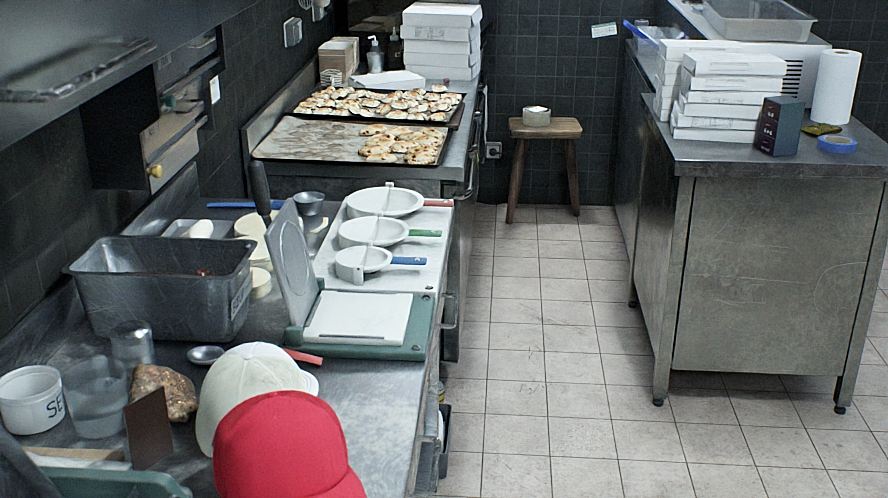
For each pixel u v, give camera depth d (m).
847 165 2.588
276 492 1.137
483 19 3.952
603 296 3.755
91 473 0.850
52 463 1.184
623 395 3.069
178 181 2.165
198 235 2.020
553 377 3.173
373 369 1.551
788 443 2.822
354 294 1.740
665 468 2.705
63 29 0.920
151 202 2.013
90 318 1.621
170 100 1.683
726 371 2.932
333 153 2.812
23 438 1.365
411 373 1.539
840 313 2.815
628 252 3.988
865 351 3.345
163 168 1.878
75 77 0.874
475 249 4.196
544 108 4.374
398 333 1.599
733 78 2.696
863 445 2.813
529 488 2.618
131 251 1.714
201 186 2.397
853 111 4.416
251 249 1.656
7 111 0.821
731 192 2.677
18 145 1.489
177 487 0.855
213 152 2.484
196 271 1.643
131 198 1.948
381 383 1.510
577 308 3.655
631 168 3.979
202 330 1.614
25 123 0.853
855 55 2.889
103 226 1.816
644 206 3.344
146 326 1.491
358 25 3.960
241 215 2.207
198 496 1.243
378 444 1.354
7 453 0.834
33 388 1.437
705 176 2.634
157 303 1.592
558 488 2.619
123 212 1.909
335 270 1.872
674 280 2.804
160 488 0.842
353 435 1.375
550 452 2.777
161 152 1.848
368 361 1.575
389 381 1.515
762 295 2.809
